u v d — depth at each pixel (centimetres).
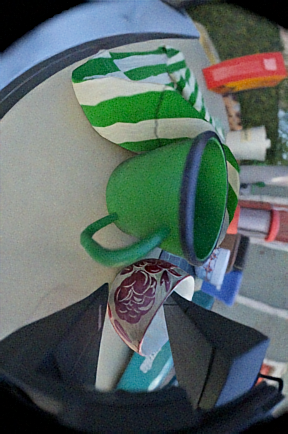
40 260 6.1
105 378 11.0
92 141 7.5
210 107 24.6
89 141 7.3
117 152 9.3
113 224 10.3
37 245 5.9
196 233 10.8
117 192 7.5
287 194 168.5
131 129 6.5
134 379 11.0
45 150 5.3
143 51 7.5
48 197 6.1
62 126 5.7
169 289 7.4
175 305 6.1
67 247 7.5
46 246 6.3
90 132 7.2
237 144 38.8
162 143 7.9
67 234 7.4
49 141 5.4
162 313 12.0
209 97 23.7
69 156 6.6
